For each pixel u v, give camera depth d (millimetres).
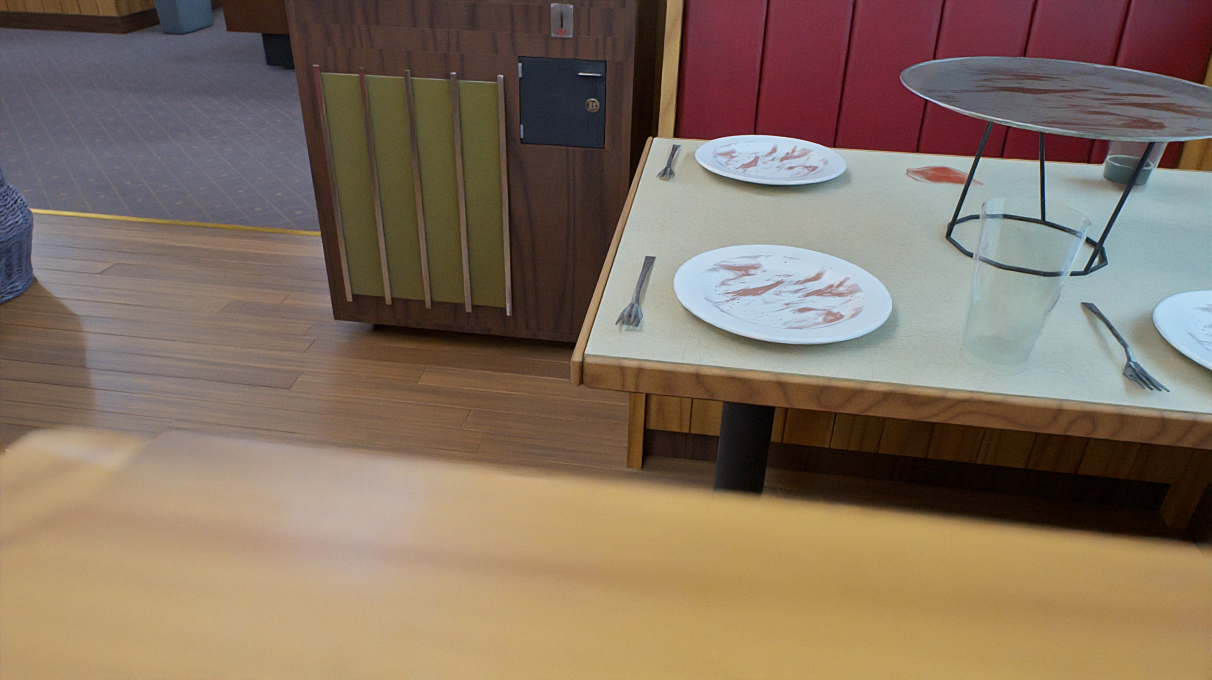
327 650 113
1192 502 1677
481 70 1905
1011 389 762
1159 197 1210
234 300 2501
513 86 1912
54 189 3276
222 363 2195
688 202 1159
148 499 139
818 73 1833
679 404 1780
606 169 1975
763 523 136
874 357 807
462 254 2129
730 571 127
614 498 141
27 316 2395
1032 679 111
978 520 1723
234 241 2875
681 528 135
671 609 120
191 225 2987
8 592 121
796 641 116
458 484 143
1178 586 126
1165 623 120
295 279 2631
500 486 143
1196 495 1667
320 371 2170
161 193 3259
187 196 3236
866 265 989
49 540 130
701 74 1870
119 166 3523
